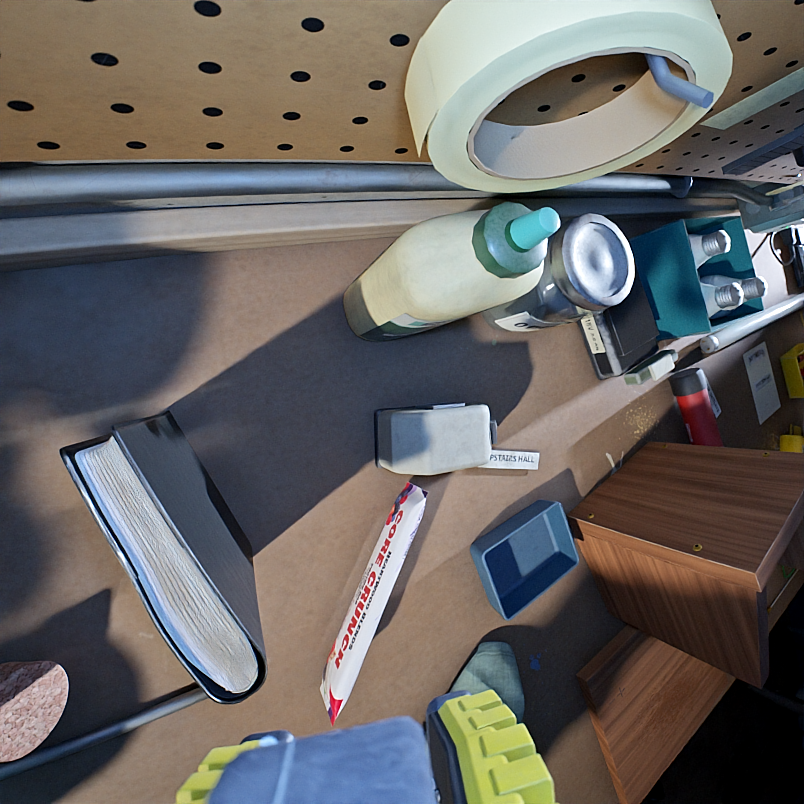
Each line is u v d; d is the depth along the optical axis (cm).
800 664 222.4
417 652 30.6
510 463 38.4
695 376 51.2
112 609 20.7
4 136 10.9
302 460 28.6
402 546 27.7
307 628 26.6
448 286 21.0
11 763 15.8
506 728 9.5
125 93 11.2
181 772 20.6
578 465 43.3
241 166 20.8
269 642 25.1
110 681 19.8
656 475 42.3
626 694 39.9
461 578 33.9
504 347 40.5
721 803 167.6
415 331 28.8
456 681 31.0
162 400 24.2
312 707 25.7
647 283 53.0
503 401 39.4
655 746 40.9
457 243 20.9
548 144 18.2
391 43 12.8
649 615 36.8
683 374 52.5
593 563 40.8
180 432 23.7
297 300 30.2
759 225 62.7
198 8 9.4
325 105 15.0
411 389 34.4
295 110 14.8
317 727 25.5
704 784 163.3
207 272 26.9
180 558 13.2
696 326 48.6
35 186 15.4
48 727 16.5
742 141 31.3
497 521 36.8
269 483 27.1
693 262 47.6
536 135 18.2
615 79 18.5
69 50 9.1
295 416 28.9
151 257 25.0
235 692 13.2
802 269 83.0
